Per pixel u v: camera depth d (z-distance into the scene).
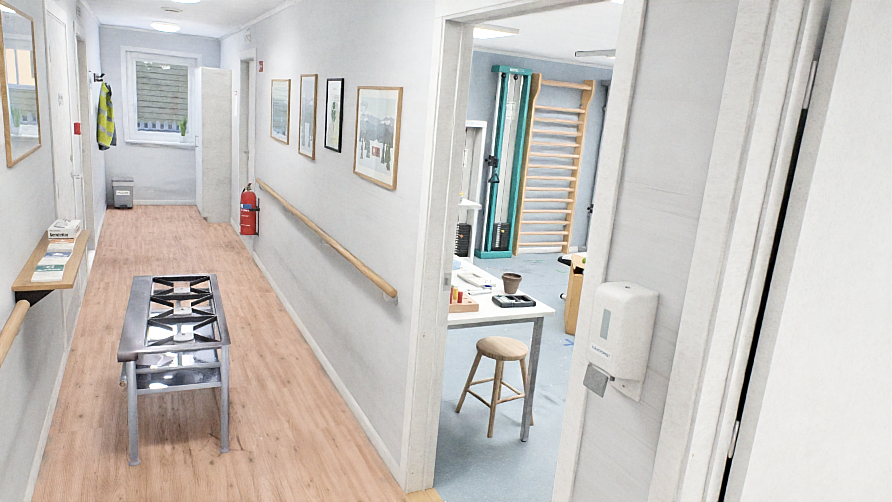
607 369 1.391
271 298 5.210
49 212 3.300
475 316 2.902
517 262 7.237
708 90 1.244
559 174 7.697
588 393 1.607
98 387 3.459
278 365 3.939
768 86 1.139
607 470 1.548
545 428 3.440
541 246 7.849
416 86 2.553
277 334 4.444
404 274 2.724
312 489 2.727
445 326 2.627
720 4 1.213
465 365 4.193
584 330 1.595
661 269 1.369
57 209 3.515
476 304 2.960
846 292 1.337
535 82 7.067
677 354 1.318
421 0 2.486
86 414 3.172
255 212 6.052
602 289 1.409
